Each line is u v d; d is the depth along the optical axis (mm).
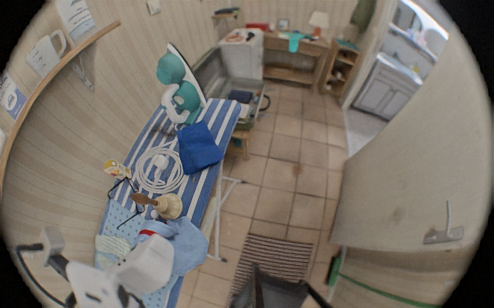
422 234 224
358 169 988
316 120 1569
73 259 204
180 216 366
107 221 353
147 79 508
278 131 1525
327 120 1563
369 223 614
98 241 314
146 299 236
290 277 883
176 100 457
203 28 720
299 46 1211
